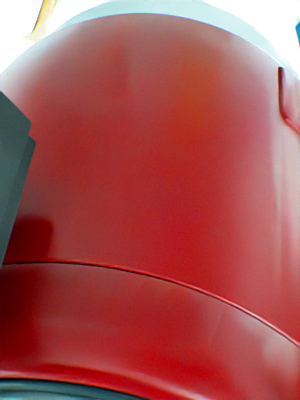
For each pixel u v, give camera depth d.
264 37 0.177
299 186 0.120
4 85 0.143
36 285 0.083
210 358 0.078
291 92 0.145
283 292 0.094
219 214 0.100
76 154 0.106
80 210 0.094
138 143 0.109
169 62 0.133
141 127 0.113
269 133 0.126
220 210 0.101
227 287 0.089
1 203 0.074
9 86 0.140
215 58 0.139
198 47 0.141
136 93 0.122
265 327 0.087
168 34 0.143
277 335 0.087
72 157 0.105
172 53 0.136
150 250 0.089
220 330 0.082
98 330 0.077
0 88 0.144
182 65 0.133
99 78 0.127
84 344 0.076
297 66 0.499
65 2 0.493
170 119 0.116
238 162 0.113
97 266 0.086
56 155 0.107
